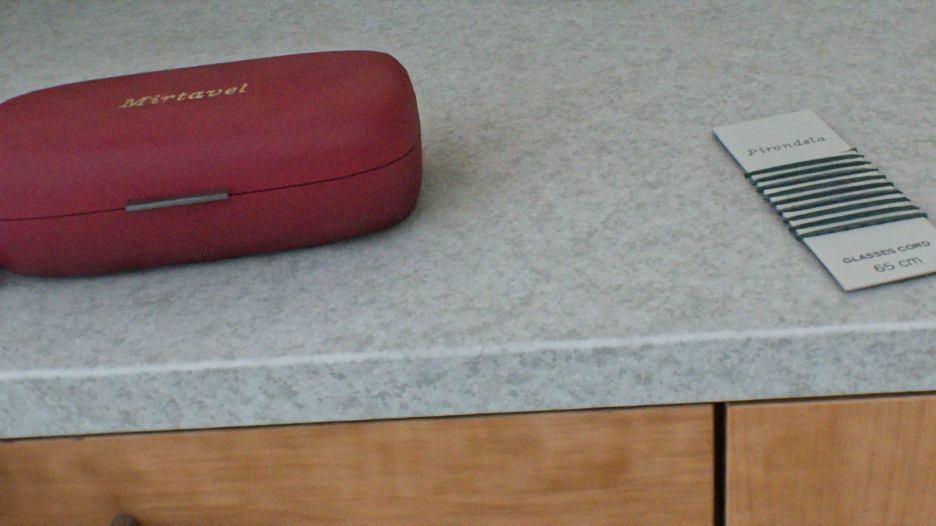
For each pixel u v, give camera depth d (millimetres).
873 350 337
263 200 378
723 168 423
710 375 344
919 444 359
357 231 396
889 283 350
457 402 354
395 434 365
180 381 352
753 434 359
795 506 377
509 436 364
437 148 461
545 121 473
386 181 386
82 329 371
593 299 358
